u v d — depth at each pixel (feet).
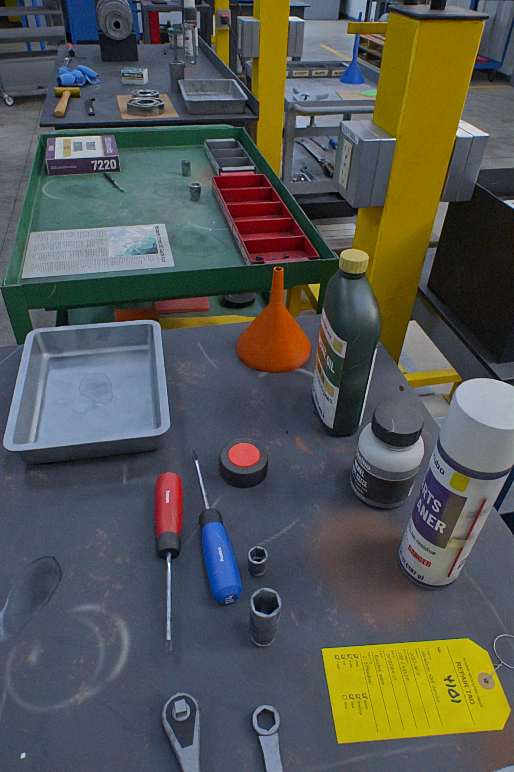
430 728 1.548
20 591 1.830
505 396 1.475
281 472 2.261
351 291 2.102
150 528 2.034
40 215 4.225
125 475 2.225
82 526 2.033
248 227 4.015
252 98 6.340
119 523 2.047
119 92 6.915
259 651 1.701
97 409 2.502
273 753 1.475
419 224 3.002
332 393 2.281
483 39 23.256
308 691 1.616
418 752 1.504
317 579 1.894
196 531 2.030
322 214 9.742
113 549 1.962
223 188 4.739
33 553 1.940
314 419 2.511
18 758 1.466
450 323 3.291
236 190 4.458
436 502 1.638
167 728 1.484
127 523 2.048
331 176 8.453
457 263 3.243
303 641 1.728
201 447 2.356
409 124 2.634
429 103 2.591
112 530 2.023
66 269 3.580
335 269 3.495
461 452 1.482
